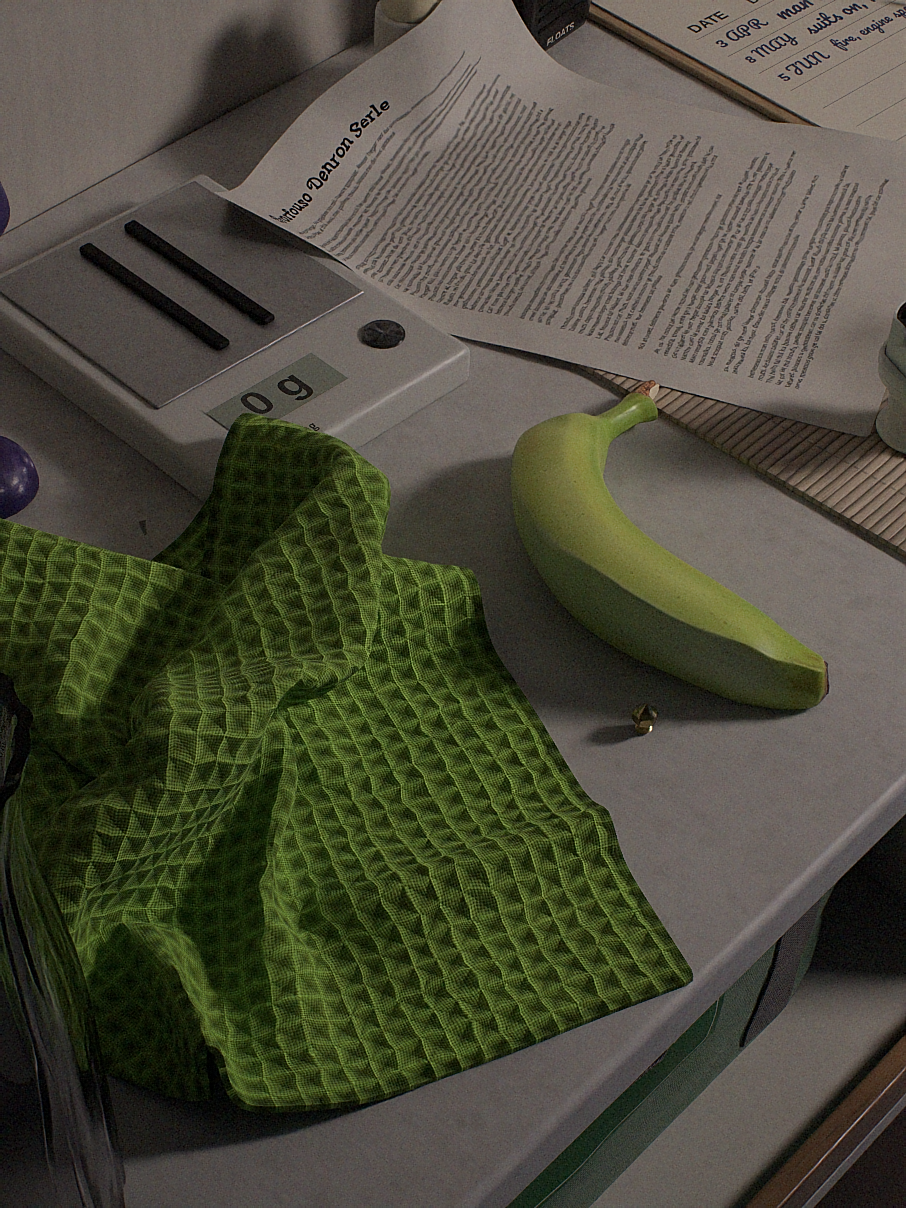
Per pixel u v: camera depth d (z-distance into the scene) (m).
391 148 1.050
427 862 0.749
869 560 0.875
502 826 0.770
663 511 0.891
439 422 0.924
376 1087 0.697
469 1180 0.680
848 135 1.070
